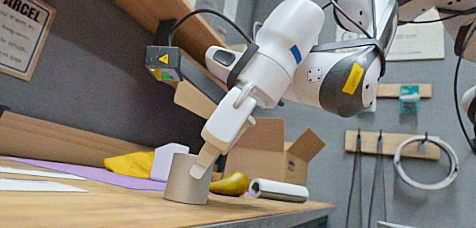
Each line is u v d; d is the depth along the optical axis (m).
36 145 0.737
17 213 0.157
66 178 0.386
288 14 0.391
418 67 1.448
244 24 1.929
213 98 0.389
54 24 0.783
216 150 0.333
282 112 1.704
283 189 0.782
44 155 0.757
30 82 0.735
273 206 0.544
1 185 0.231
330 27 1.740
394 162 1.311
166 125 1.235
